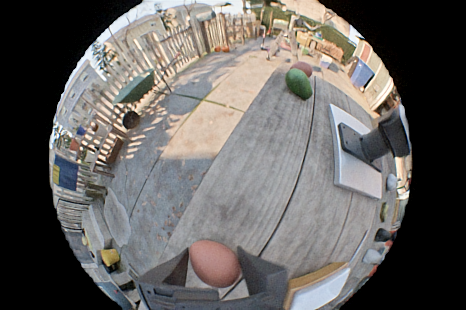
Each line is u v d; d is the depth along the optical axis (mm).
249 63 1617
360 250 74
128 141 1311
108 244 715
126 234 843
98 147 798
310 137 173
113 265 555
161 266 53
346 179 121
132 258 728
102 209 983
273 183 155
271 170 161
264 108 200
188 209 155
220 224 144
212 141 1103
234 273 81
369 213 98
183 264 76
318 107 192
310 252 110
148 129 1306
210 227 143
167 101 1456
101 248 556
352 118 156
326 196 135
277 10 1463
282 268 54
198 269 80
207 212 151
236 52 1906
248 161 169
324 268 85
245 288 102
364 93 1188
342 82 1369
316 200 137
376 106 837
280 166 161
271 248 124
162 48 1129
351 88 1302
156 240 823
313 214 130
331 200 131
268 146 174
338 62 1792
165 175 1042
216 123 1172
